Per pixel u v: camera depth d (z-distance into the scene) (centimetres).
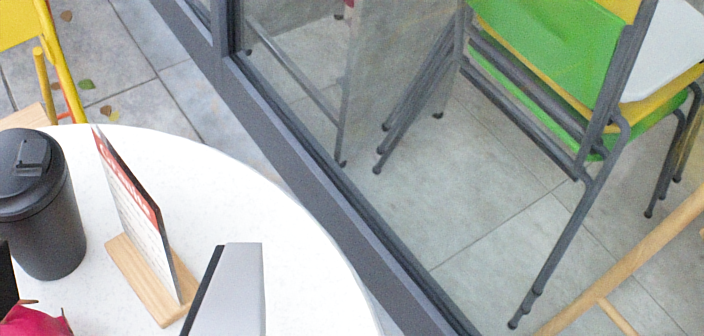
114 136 64.6
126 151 63.6
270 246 58.4
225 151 158.9
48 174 45.4
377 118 153.7
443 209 154.5
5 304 10.8
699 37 110.2
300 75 157.9
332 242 59.6
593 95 93.2
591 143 101.7
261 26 177.0
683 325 139.4
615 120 101.0
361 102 144.3
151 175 62.0
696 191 87.8
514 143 170.7
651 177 168.3
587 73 91.0
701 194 86.7
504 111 124.1
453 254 146.6
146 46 180.3
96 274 54.5
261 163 157.7
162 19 188.5
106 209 58.9
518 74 116.7
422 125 171.3
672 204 162.9
